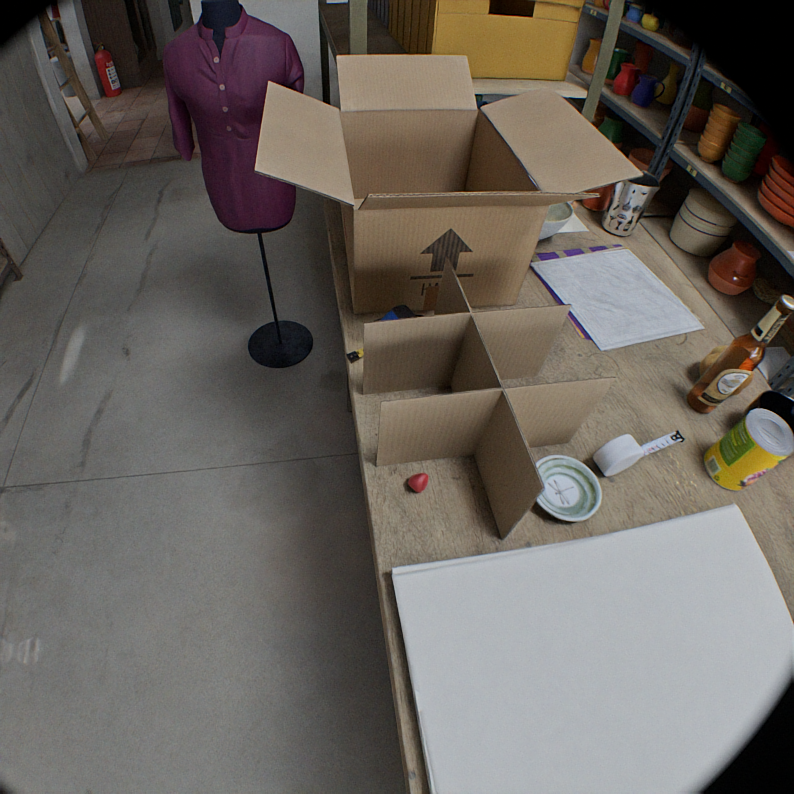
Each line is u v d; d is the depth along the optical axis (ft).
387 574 1.751
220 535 4.619
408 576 1.649
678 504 1.892
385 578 1.742
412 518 1.884
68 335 6.390
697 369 2.354
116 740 3.512
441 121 2.901
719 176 5.626
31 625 4.055
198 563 4.449
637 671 1.428
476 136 2.957
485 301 2.603
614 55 7.338
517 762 1.291
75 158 9.212
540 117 2.524
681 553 1.665
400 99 2.831
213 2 2.903
